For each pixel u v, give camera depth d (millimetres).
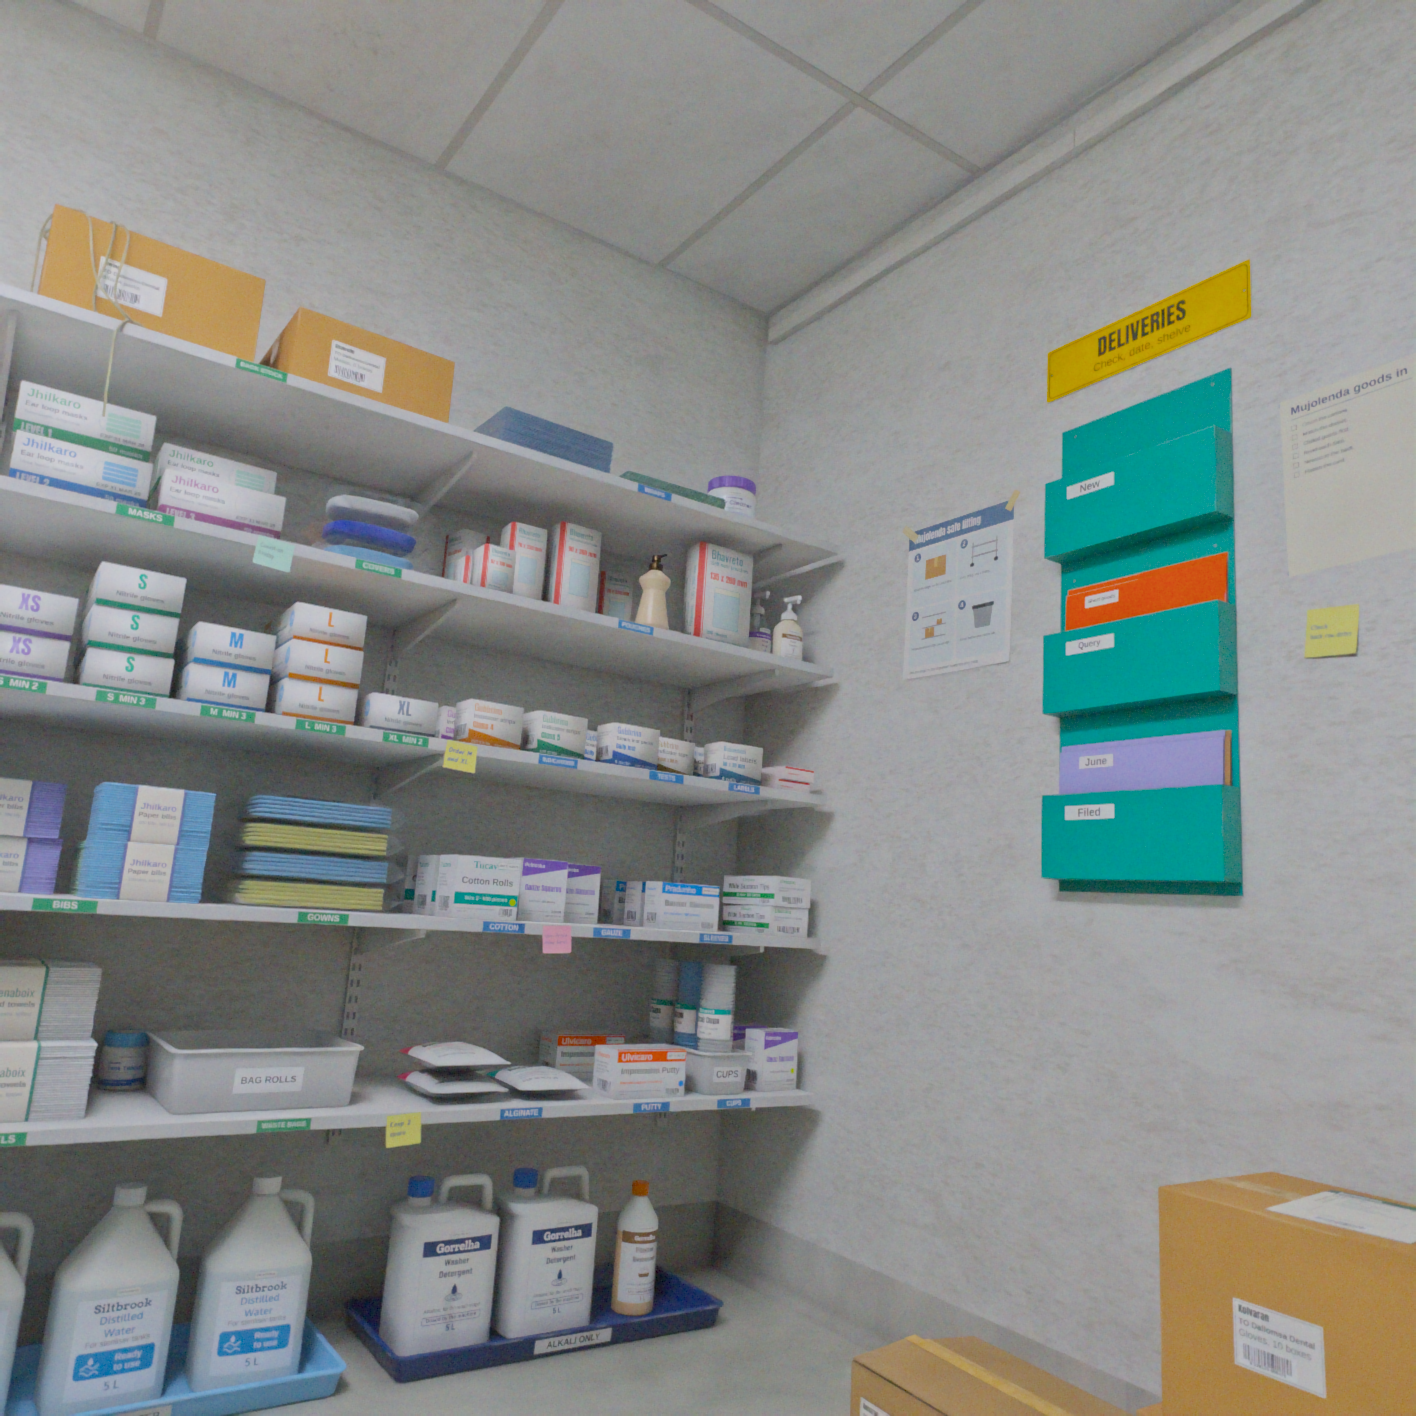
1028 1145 1989
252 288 1991
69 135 2167
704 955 2585
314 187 2430
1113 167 2180
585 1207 2218
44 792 1816
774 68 2222
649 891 2432
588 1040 2415
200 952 2127
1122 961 1890
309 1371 1920
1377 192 1737
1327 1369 1214
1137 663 1895
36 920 1986
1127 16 2047
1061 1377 1864
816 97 2292
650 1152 2619
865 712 2529
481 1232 2087
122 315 1863
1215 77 2018
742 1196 2624
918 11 2064
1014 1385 1651
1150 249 2075
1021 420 2274
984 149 2410
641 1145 2608
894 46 2148
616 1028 2606
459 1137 2367
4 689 1657
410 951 2354
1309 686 1700
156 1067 1889
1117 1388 1780
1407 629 1597
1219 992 1742
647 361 2878
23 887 1796
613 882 2551
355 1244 2222
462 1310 2049
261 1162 2146
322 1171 2206
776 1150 2549
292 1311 1880
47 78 2157
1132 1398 1757
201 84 2320
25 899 1639
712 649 2391
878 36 2127
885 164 2478
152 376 1948
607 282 2836
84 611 1915
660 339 2910
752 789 2408
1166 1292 1369
